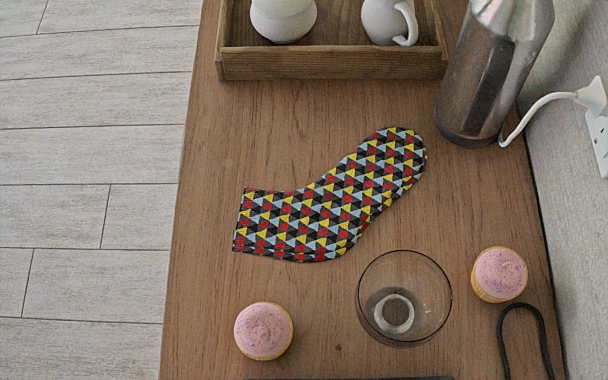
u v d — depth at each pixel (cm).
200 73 75.5
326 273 62.4
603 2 48.6
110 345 136.8
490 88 53.1
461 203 66.1
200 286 61.8
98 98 172.1
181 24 185.7
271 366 57.8
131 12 189.1
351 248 63.7
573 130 56.6
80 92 173.4
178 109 169.5
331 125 71.3
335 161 68.9
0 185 158.5
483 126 59.2
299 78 74.4
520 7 49.0
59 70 177.9
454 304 60.5
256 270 62.6
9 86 175.5
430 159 68.9
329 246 63.4
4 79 177.0
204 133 71.0
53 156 162.6
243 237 64.0
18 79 176.9
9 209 154.6
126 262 147.1
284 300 61.0
